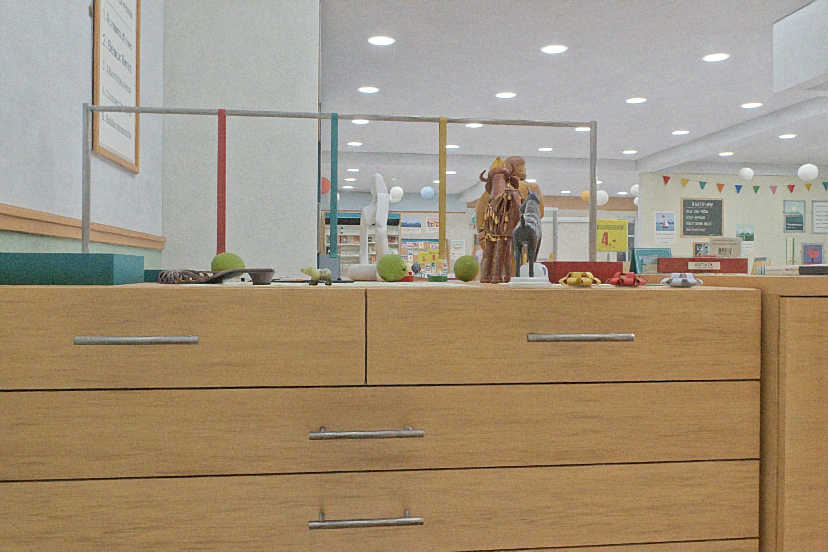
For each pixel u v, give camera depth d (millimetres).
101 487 1007
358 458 1054
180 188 2715
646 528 1112
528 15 5220
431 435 1068
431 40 5805
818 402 1106
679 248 12090
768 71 6617
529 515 1088
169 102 2709
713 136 9543
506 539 1083
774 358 1124
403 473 1063
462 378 1074
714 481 1127
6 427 991
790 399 1100
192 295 1023
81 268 1072
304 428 1044
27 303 994
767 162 12087
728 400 1130
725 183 12197
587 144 10510
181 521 1022
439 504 1070
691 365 1122
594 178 1717
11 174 1391
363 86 7276
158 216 2647
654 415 1114
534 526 1089
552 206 17698
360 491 1055
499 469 1082
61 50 1652
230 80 2738
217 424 1028
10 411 991
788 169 12262
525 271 1197
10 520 992
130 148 2220
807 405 1104
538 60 6335
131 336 975
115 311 1009
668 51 6045
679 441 1119
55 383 999
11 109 1388
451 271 17372
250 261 2749
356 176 14282
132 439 1013
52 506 999
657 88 7269
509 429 1084
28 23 1465
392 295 1060
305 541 1044
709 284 1316
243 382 1032
